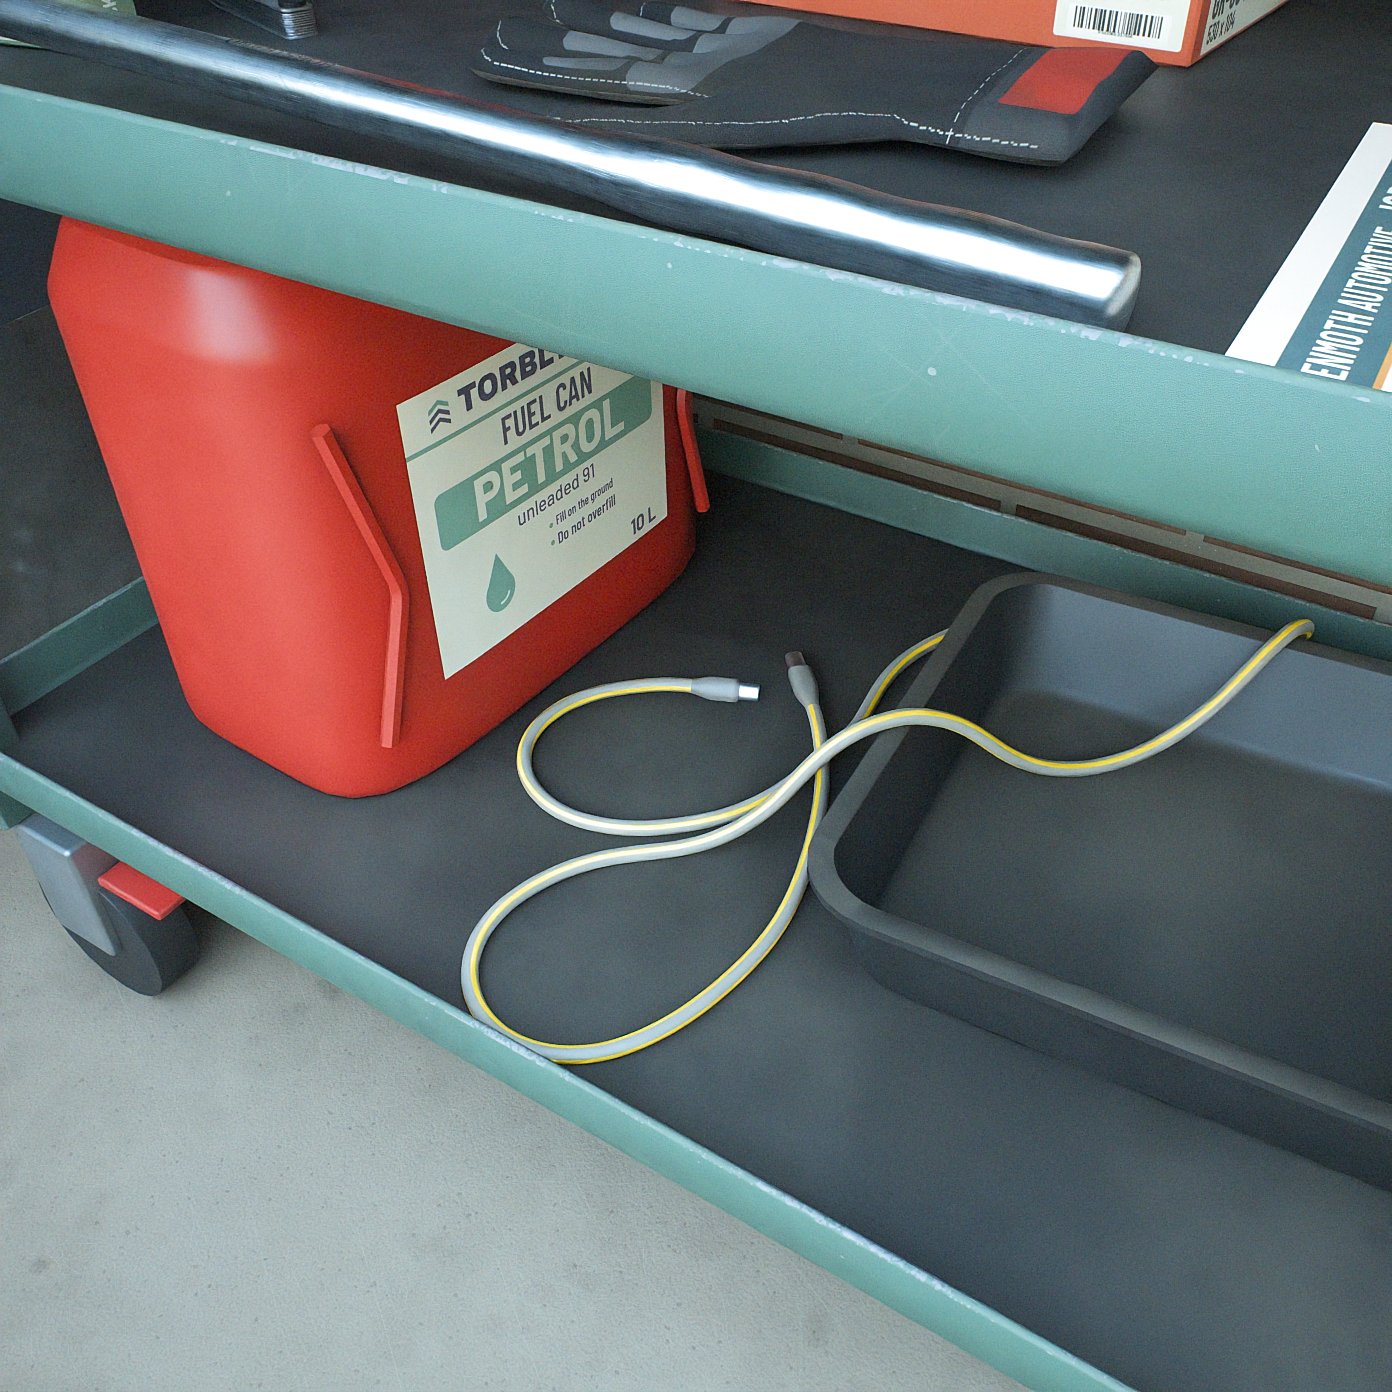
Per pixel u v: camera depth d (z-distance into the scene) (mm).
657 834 632
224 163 323
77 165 354
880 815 582
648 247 268
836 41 434
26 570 948
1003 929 584
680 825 631
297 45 494
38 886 853
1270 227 340
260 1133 713
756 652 745
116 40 397
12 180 374
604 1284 646
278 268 334
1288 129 401
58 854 702
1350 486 218
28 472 926
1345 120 407
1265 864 612
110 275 525
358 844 634
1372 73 446
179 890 609
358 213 307
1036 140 362
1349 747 646
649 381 691
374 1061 747
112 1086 736
